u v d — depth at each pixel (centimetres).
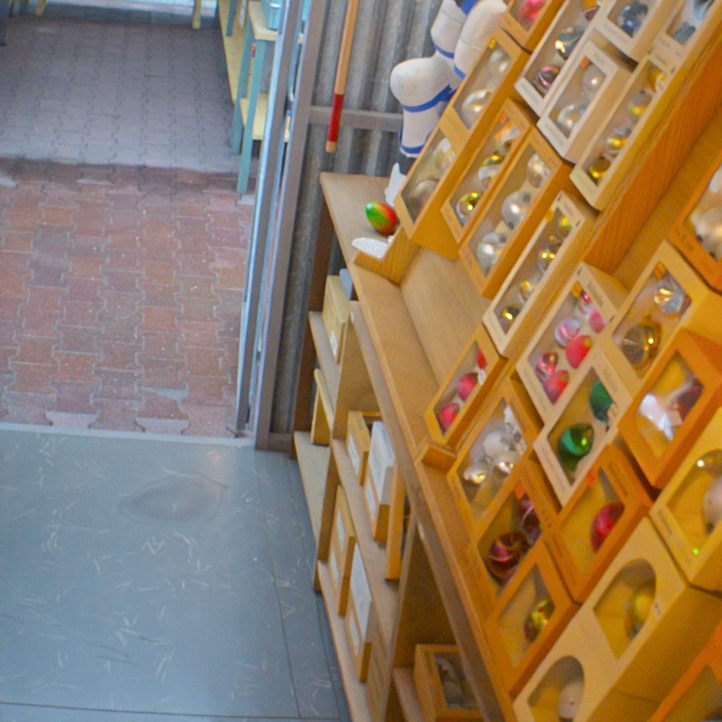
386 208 342.1
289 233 385.4
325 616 340.8
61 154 604.7
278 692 309.2
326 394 381.9
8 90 675.2
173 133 660.1
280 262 388.0
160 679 302.9
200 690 303.0
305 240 393.7
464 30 329.0
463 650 211.3
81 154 609.5
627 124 246.5
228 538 362.6
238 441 410.1
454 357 278.7
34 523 346.5
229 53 729.9
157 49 795.3
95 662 302.2
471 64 328.9
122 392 422.6
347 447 330.2
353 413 328.0
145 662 307.1
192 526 363.8
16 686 286.4
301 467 386.7
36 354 432.1
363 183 375.4
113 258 513.4
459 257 297.9
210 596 337.2
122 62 757.6
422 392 271.0
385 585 282.7
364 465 314.8
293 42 372.3
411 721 244.4
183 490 379.0
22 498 355.6
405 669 258.3
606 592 180.8
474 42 327.1
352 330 324.5
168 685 301.7
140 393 424.9
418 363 283.9
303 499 389.0
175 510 368.9
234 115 653.3
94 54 762.9
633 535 178.5
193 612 329.4
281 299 392.4
